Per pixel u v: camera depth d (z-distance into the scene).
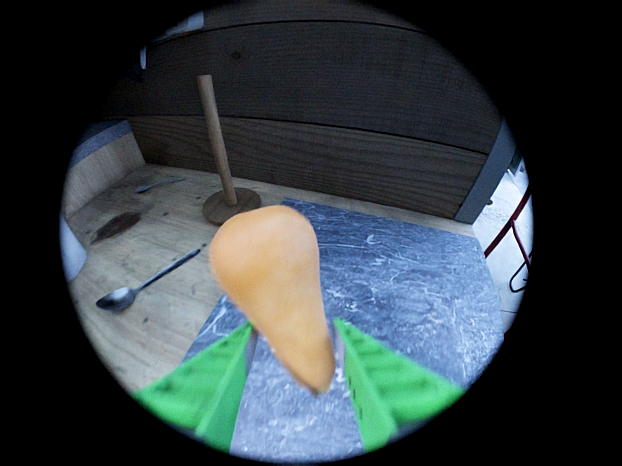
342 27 0.291
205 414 0.054
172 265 0.348
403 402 0.059
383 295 0.307
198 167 0.602
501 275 1.179
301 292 0.107
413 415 0.059
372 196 0.483
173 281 0.326
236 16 0.318
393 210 0.465
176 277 0.332
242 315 0.285
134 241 0.390
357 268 0.344
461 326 0.265
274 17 0.307
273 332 0.106
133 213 0.455
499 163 0.335
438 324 0.270
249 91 0.411
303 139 0.446
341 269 0.342
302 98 0.390
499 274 1.186
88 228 0.417
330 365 0.112
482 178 0.367
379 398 0.061
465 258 0.356
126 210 0.464
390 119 0.365
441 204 0.437
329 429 0.189
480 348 0.238
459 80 0.282
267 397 0.213
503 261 1.263
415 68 0.298
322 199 0.494
